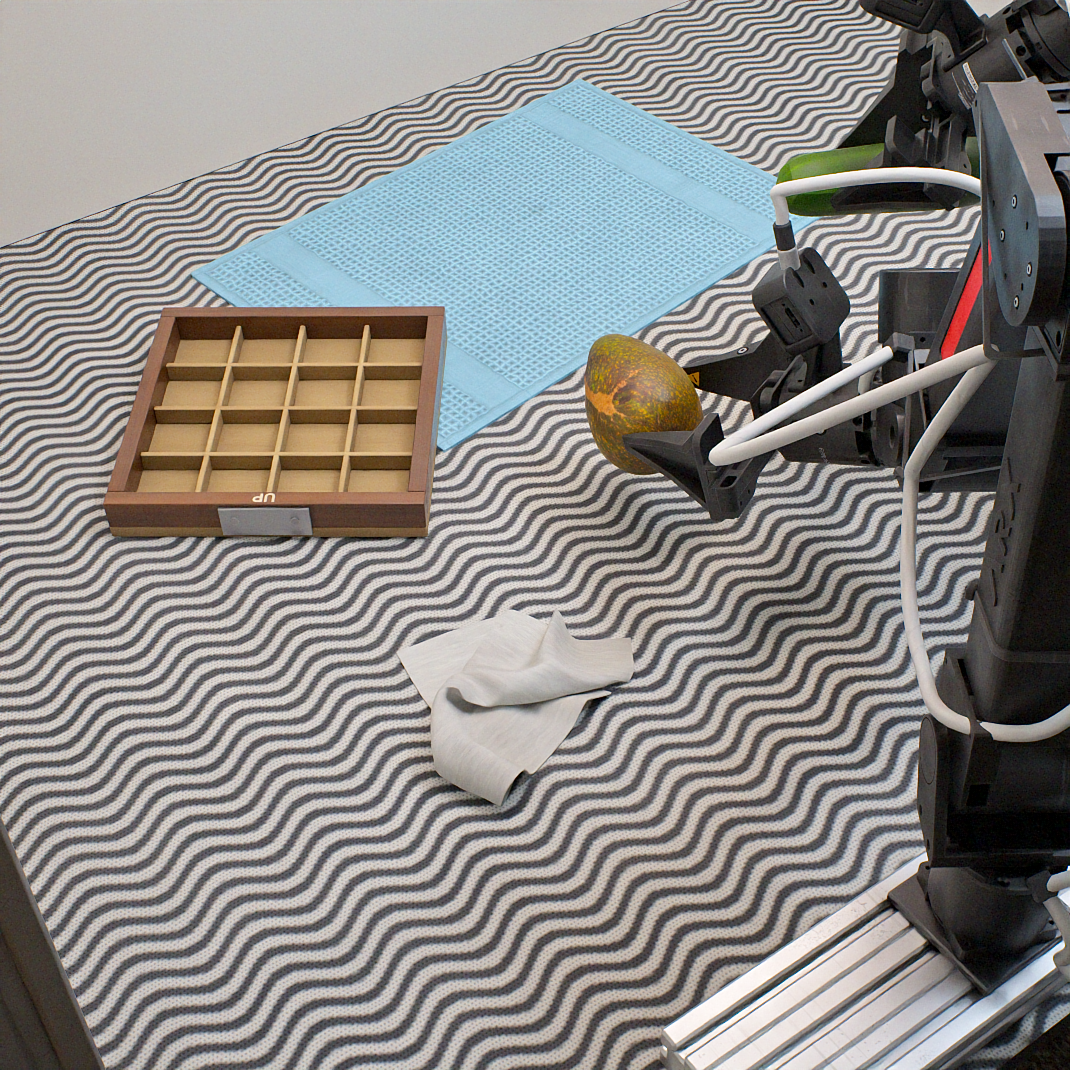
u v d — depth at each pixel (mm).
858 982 806
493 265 1295
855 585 1041
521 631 1006
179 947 861
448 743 918
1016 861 768
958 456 830
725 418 1161
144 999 839
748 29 1573
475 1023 826
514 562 1061
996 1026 808
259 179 1396
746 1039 785
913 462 769
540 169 1395
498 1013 830
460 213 1349
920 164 940
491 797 912
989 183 646
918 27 921
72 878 892
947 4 913
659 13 1600
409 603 1036
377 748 953
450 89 1500
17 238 1332
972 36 939
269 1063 813
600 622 1022
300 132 1435
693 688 982
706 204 1352
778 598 1034
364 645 1011
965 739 739
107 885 889
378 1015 830
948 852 767
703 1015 794
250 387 1177
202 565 1064
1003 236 627
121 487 1073
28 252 1323
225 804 926
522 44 1525
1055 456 639
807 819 913
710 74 1512
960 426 800
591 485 1113
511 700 958
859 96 1479
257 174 1402
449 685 942
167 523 1073
